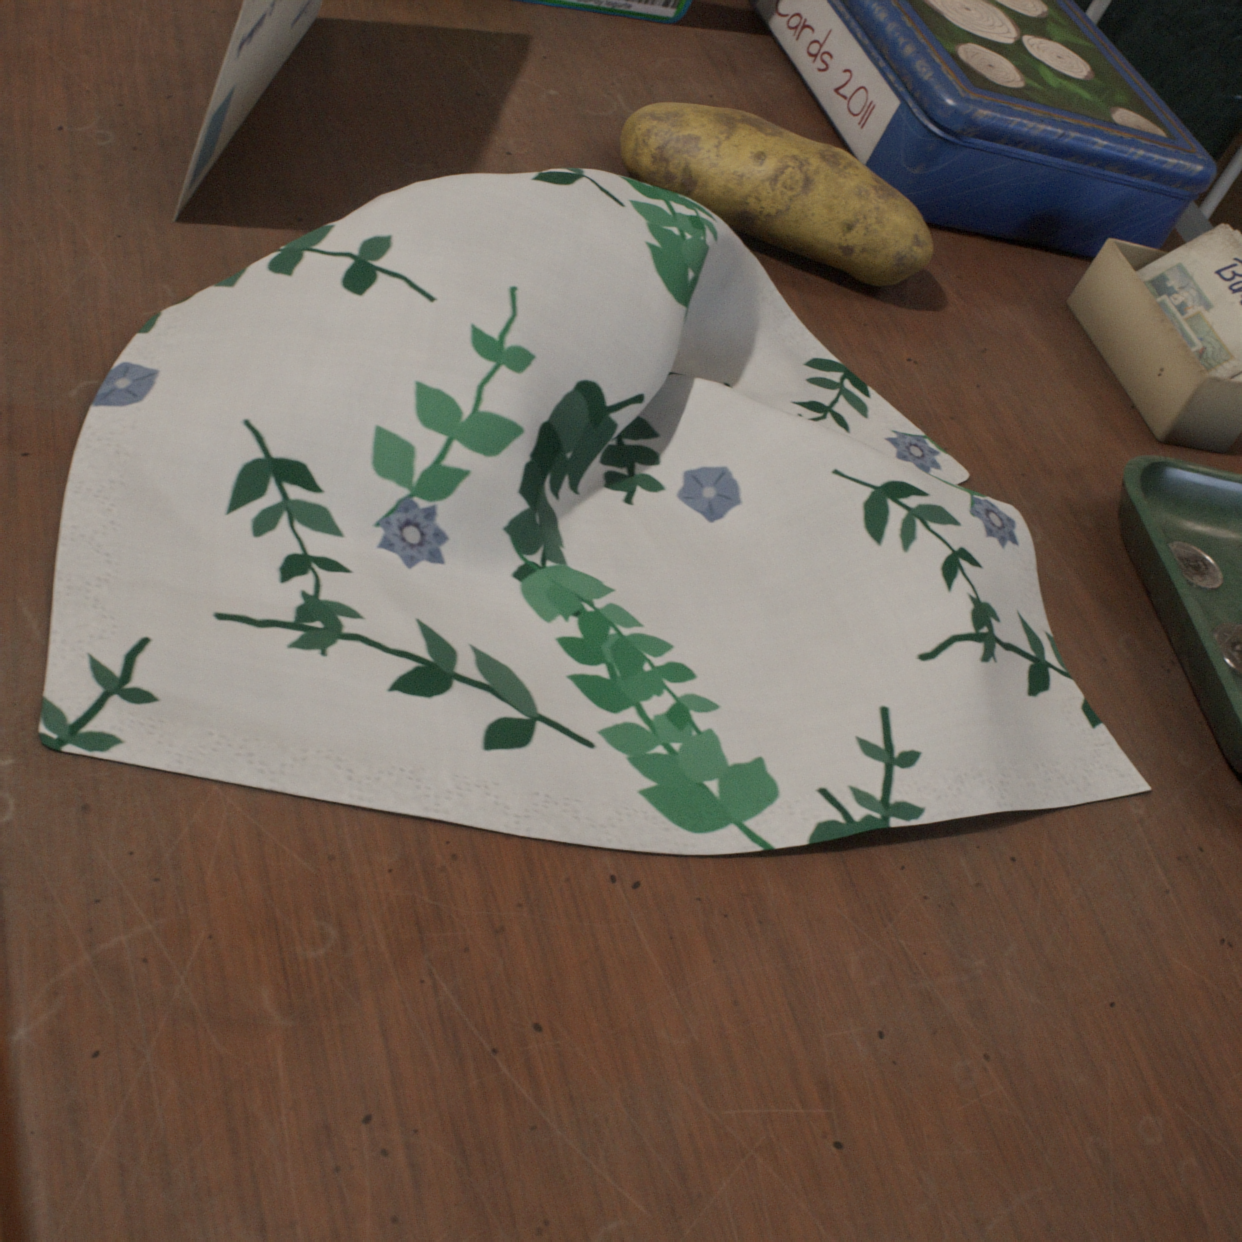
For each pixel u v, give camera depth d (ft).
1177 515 1.834
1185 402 1.940
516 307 1.454
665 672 1.423
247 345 1.429
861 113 2.165
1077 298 2.112
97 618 1.256
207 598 1.306
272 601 1.327
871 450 1.595
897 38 2.100
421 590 1.391
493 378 1.422
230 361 1.421
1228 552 1.834
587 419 1.505
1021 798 1.449
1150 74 5.790
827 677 1.474
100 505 1.335
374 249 1.465
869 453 1.591
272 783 1.212
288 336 1.429
